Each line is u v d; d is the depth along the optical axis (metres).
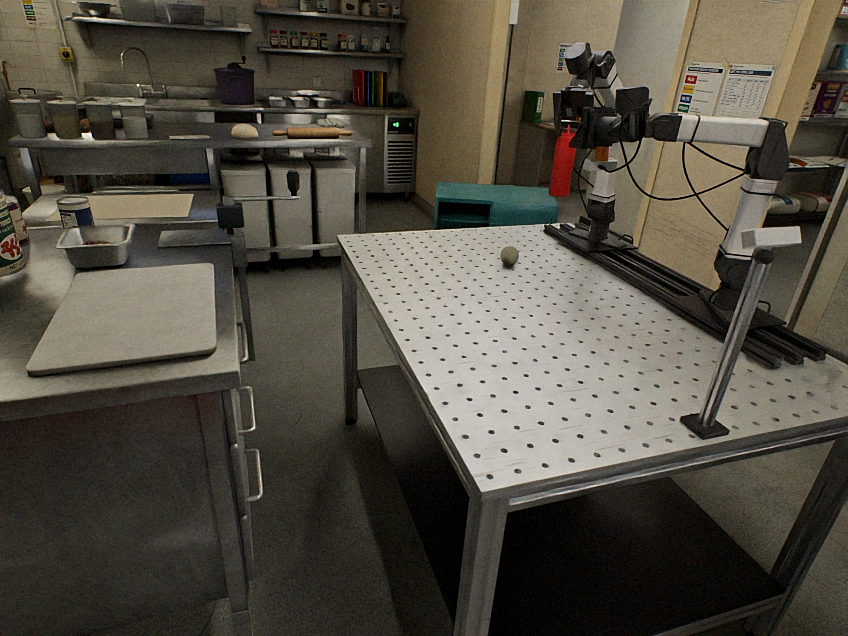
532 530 1.494
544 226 2.061
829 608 1.594
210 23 4.815
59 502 1.022
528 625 1.247
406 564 1.651
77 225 1.460
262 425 2.212
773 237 0.827
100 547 1.096
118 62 4.736
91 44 4.623
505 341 1.272
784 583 1.369
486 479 0.858
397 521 1.798
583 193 6.253
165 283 1.235
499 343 1.262
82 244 1.393
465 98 4.080
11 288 1.201
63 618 1.144
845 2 4.291
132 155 3.063
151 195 1.947
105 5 4.358
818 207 5.213
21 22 4.420
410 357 1.186
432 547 1.427
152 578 1.174
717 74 1.994
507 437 0.955
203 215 1.765
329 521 1.785
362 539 1.726
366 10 5.030
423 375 1.123
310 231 3.603
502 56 3.652
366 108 4.996
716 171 2.040
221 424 1.010
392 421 1.898
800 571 1.357
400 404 1.990
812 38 1.707
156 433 1.024
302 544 1.699
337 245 3.582
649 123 1.231
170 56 4.837
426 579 1.608
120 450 1.015
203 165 3.203
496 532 0.907
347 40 5.237
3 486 0.973
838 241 2.889
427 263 1.713
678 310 1.455
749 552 1.758
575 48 1.440
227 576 1.183
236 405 1.268
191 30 4.803
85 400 0.884
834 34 4.900
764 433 1.005
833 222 2.916
